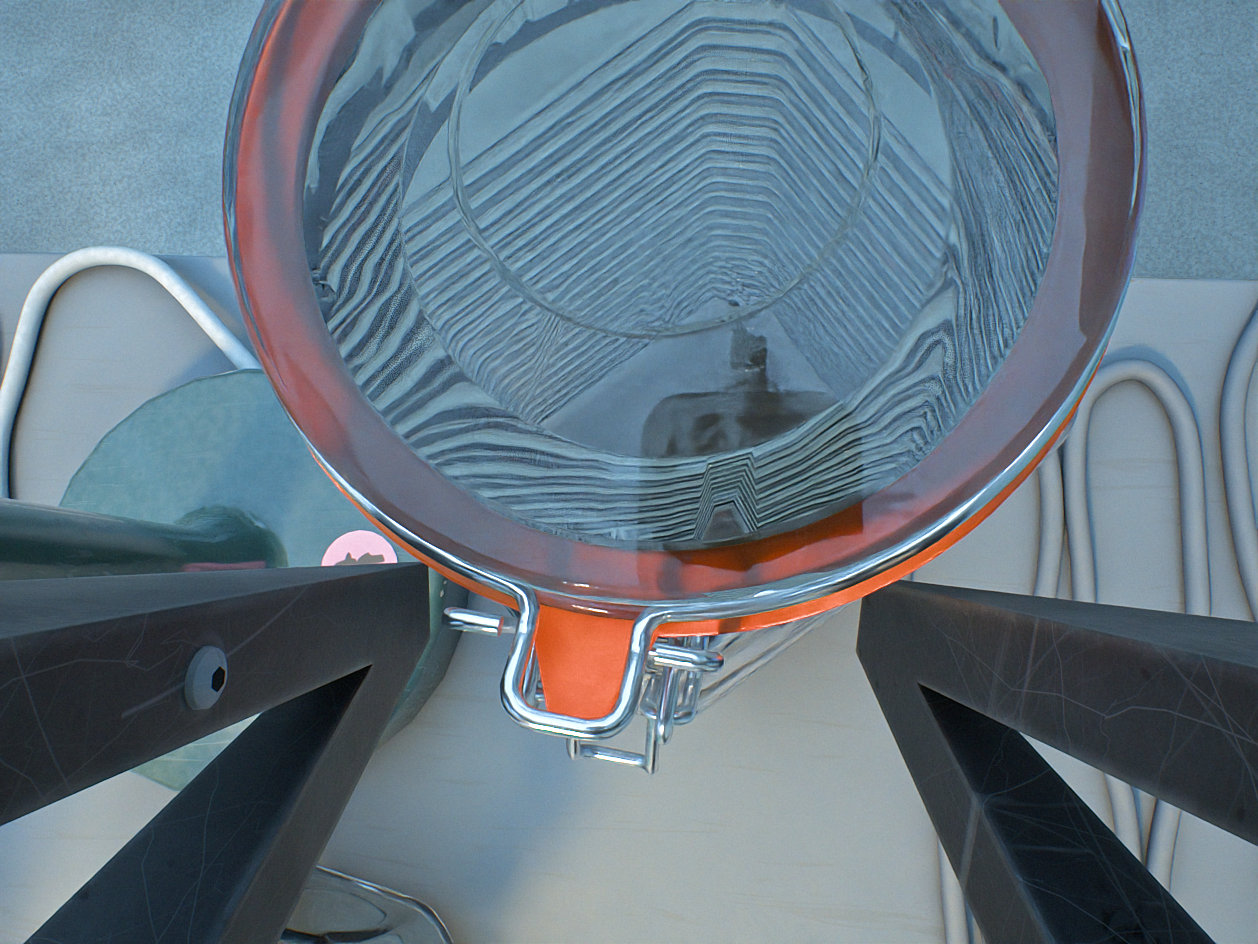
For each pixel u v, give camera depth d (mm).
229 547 272
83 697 52
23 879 320
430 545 89
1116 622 69
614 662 91
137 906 70
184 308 347
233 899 71
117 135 1235
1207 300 309
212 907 70
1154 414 305
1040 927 71
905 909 289
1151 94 1098
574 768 307
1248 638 60
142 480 300
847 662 303
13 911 318
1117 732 62
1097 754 64
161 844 75
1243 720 50
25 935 317
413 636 107
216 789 80
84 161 1234
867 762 297
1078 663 66
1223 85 1091
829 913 292
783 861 295
